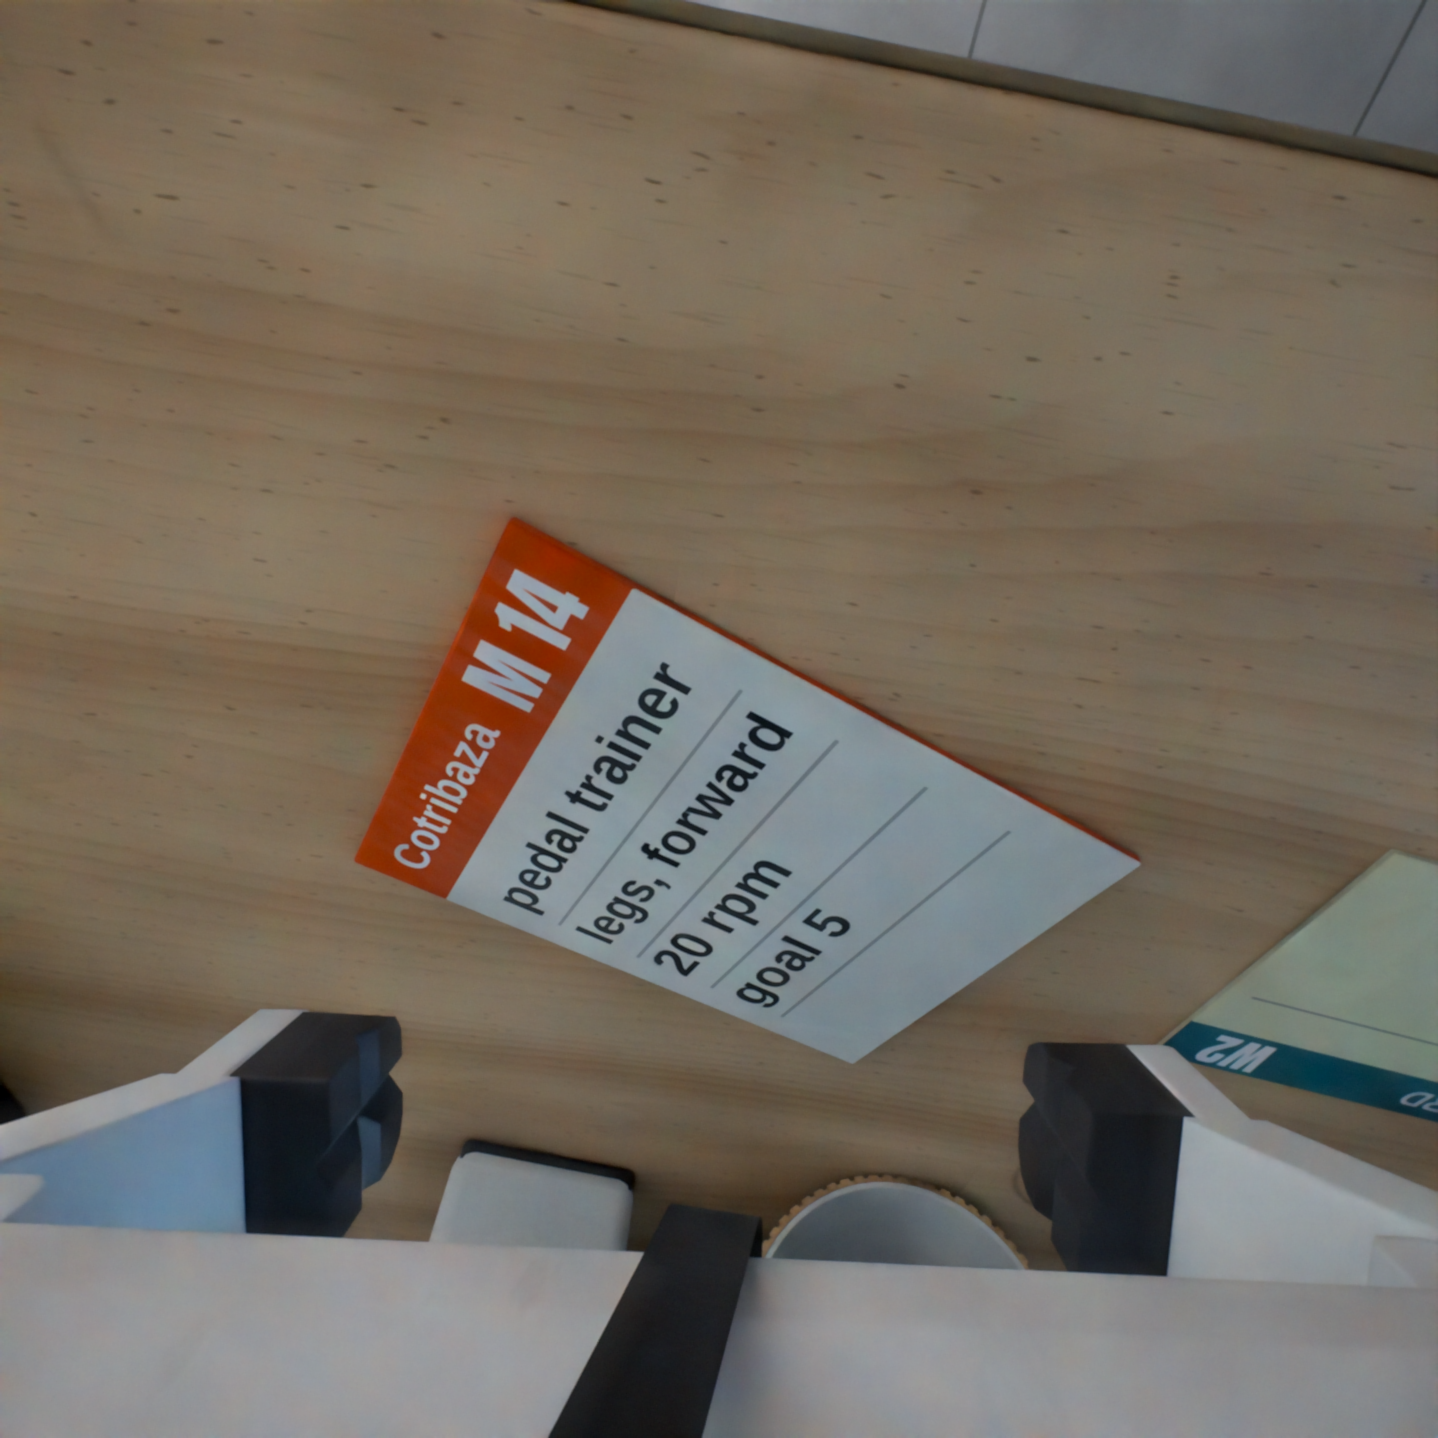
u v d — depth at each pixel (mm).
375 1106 93
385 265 123
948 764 170
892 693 164
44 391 140
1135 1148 78
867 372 127
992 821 179
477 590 154
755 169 112
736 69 105
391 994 247
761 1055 251
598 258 120
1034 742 169
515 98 109
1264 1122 77
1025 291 118
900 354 125
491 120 111
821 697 162
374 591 159
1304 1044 223
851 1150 285
